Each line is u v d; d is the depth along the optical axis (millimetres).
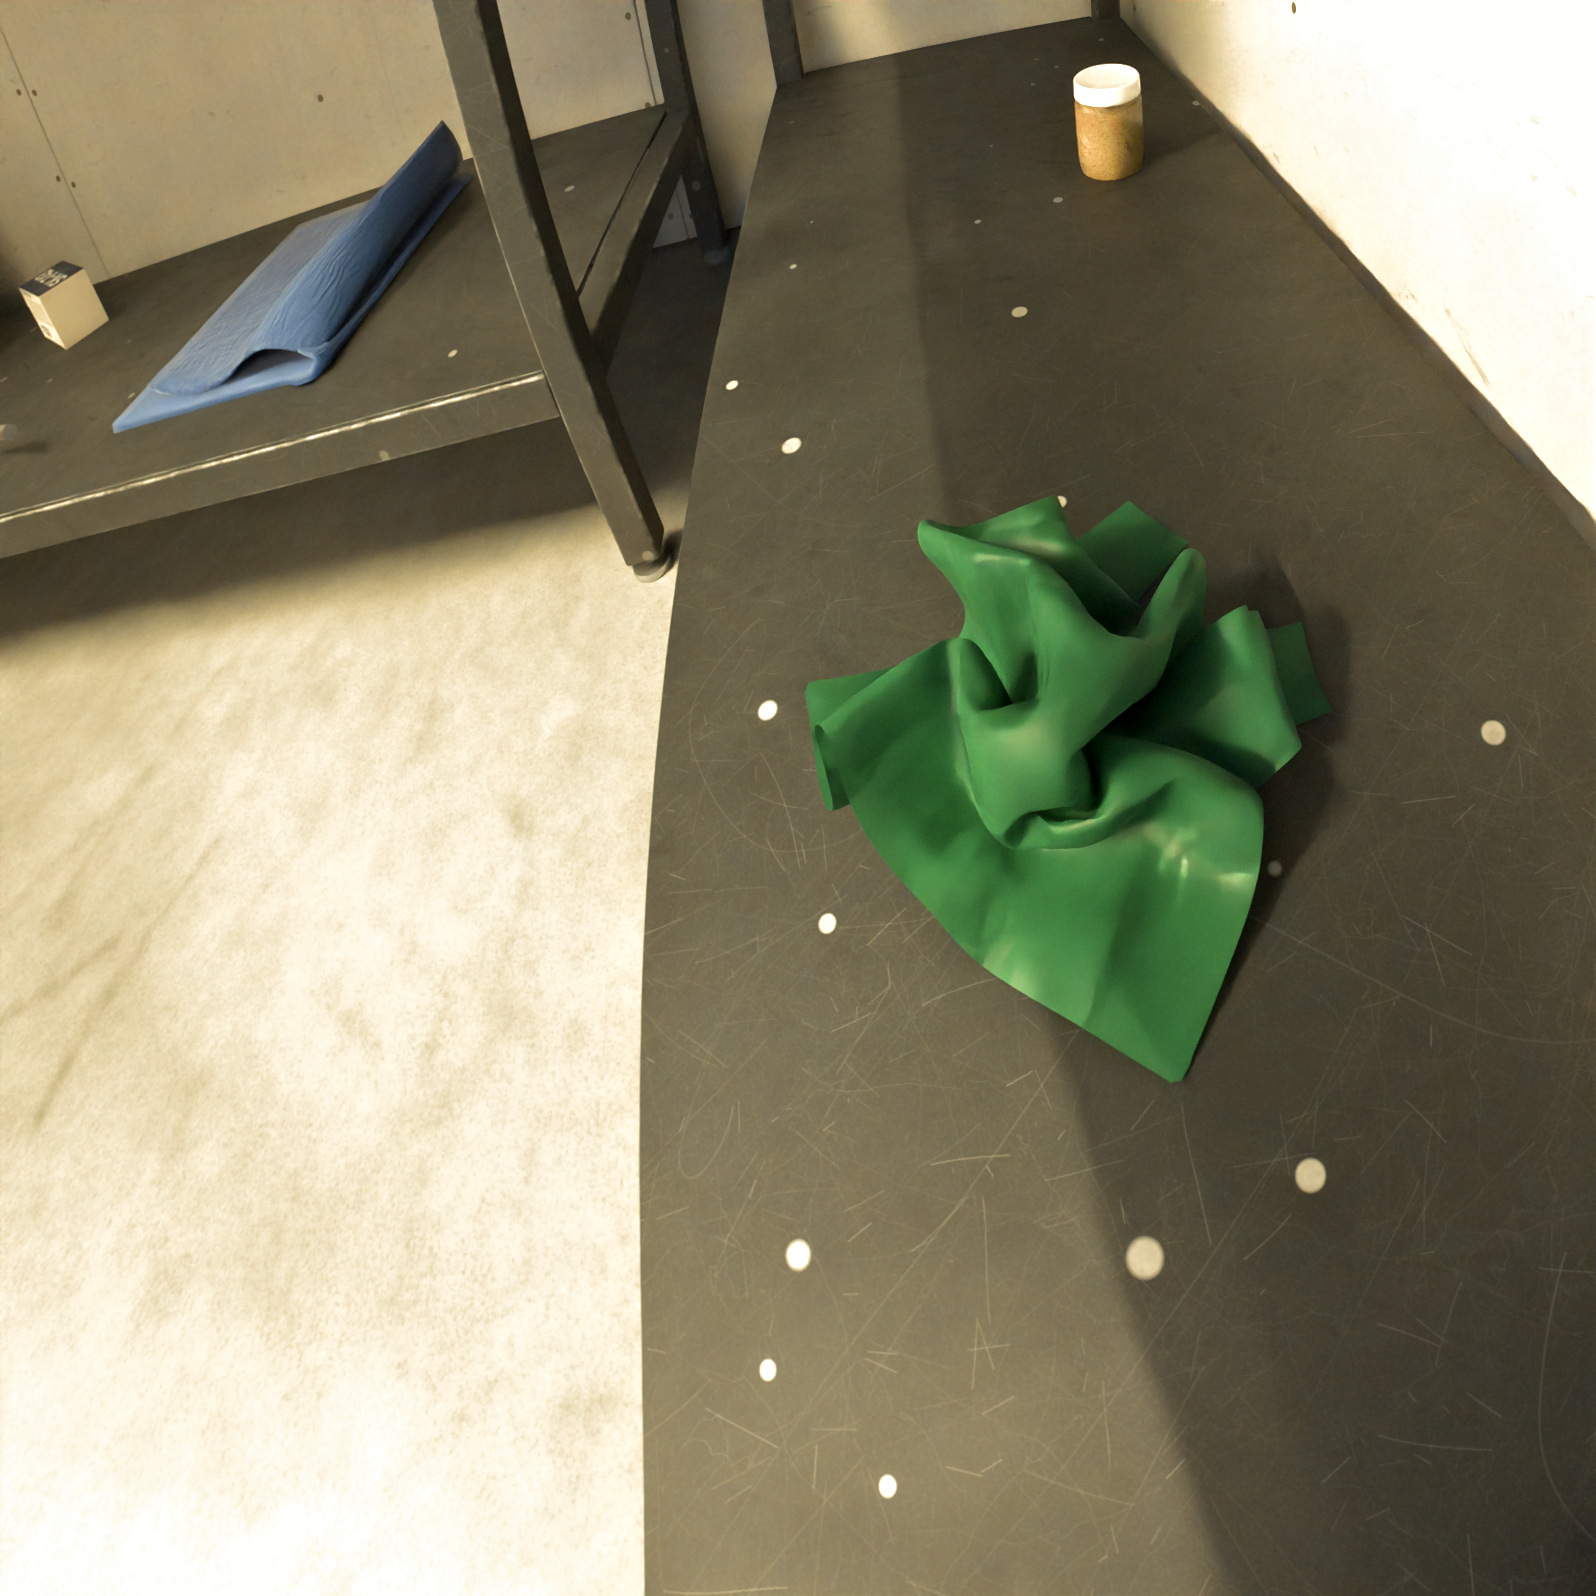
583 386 606
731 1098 228
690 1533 114
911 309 667
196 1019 271
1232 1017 277
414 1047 324
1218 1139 239
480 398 564
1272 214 788
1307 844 336
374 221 684
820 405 570
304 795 430
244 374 528
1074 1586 123
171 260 729
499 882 436
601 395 631
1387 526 487
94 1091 210
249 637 528
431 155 809
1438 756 368
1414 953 294
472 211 826
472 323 635
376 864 411
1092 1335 183
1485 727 378
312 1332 185
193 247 783
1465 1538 131
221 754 426
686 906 287
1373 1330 184
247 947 322
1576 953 286
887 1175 218
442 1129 293
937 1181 219
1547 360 553
